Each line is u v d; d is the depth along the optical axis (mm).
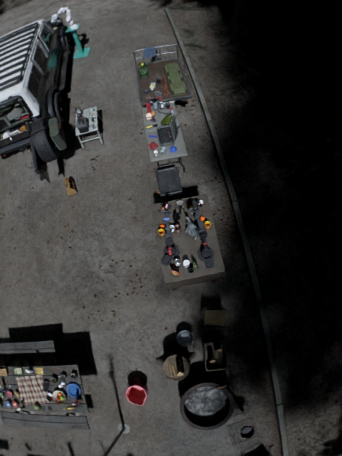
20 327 4559
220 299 4605
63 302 4687
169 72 5284
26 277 4845
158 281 4739
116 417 4043
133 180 5324
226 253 4832
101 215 5141
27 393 3505
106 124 5780
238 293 4619
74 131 5782
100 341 4467
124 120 5785
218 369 4031
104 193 5273
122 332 4505
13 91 3969
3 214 5265
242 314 4511
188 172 5322
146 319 4558
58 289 4760
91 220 5122
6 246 5050
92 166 5465
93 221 5114
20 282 4817
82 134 5168
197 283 4492
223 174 5225
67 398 3496
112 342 4458
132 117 5799
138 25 7022
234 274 4718
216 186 5211
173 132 4634
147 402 4123
